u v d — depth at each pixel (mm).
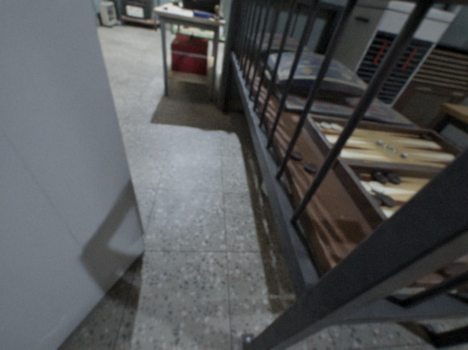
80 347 506
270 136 488
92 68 318
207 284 660
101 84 341
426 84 1305
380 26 1034
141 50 2553
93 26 296
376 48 1318
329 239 311
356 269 188
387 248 159
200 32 3648
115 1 3575
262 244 800
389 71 188
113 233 522
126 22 3771
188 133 1309
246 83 827
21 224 312
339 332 620
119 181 469
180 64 1704
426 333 656
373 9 1066
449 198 122
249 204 944
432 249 130
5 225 292
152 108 1480
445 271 302
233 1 1211
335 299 212
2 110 245
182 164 1077
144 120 1341
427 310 287
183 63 1701
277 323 348
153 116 1398
